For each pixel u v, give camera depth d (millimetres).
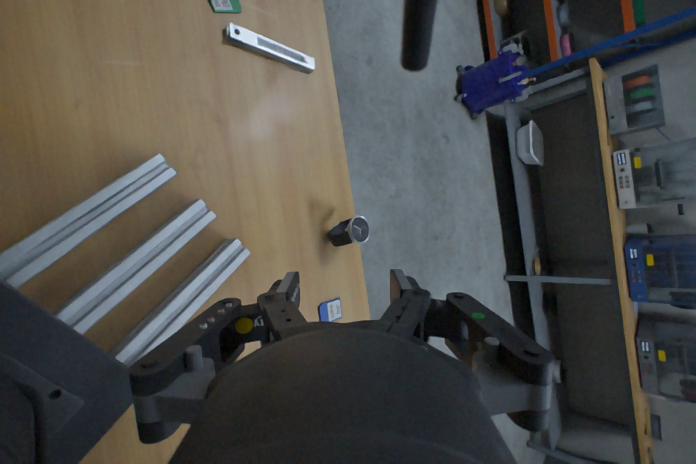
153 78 259
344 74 1550
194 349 110
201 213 260
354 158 1548
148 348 224
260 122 324
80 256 218
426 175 1990
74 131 222
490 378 103
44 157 210
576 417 3075
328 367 57
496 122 2892
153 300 246
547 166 2985
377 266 1597
